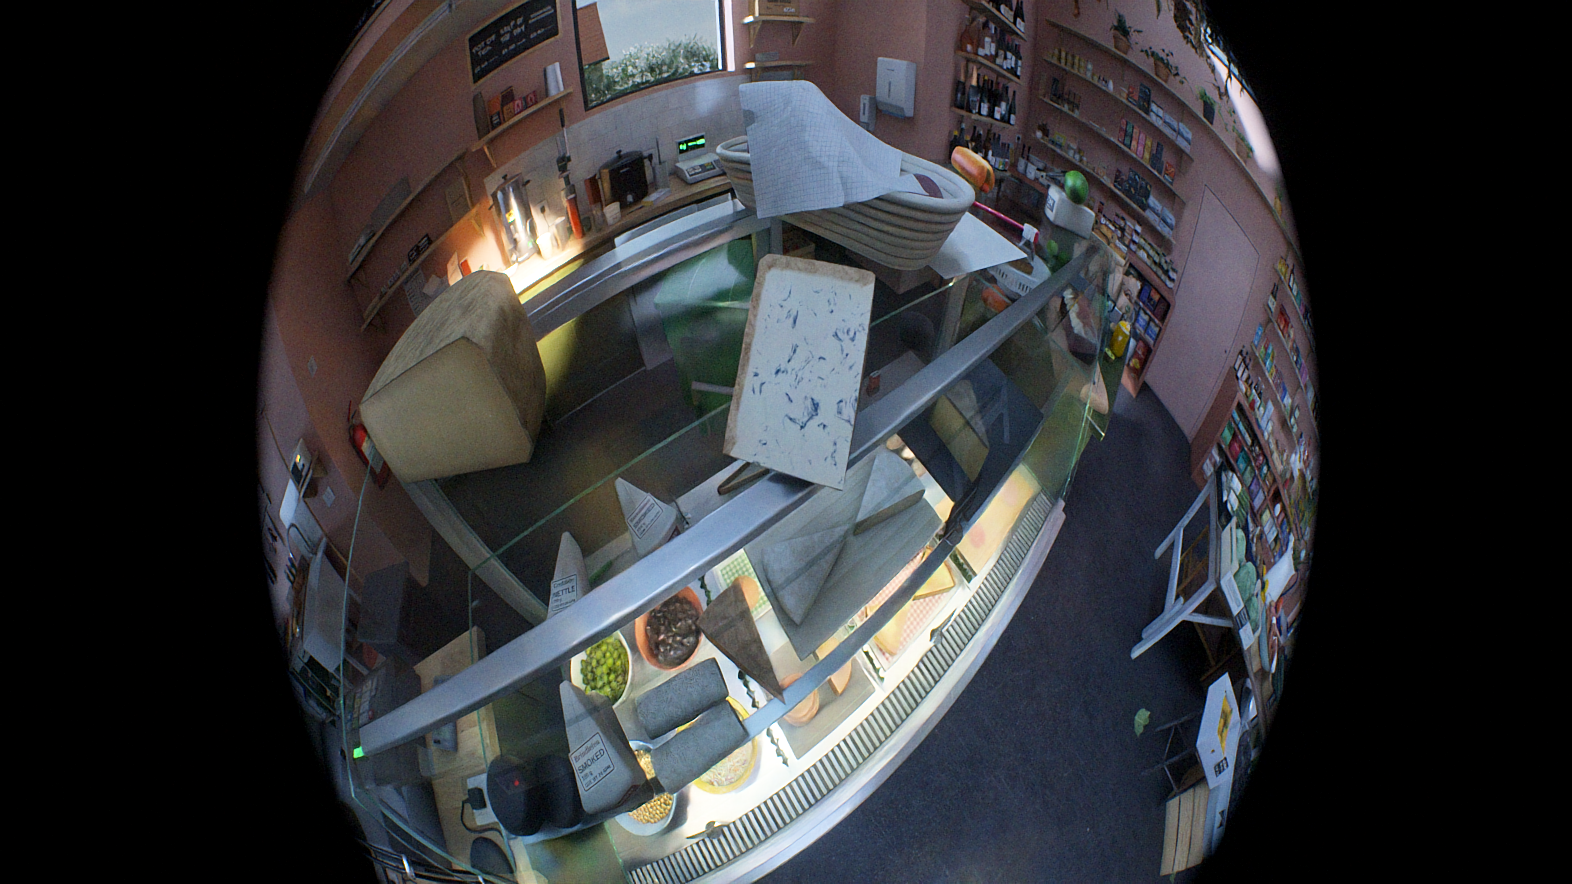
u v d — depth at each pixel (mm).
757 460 199
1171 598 846
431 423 161
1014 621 1296
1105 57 1263
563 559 410
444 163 921
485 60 866
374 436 143
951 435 534
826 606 416
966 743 1039
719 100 2022
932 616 744
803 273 200
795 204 329
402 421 149
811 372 195
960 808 888
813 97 290
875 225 298
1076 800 726
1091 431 757
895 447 1018
